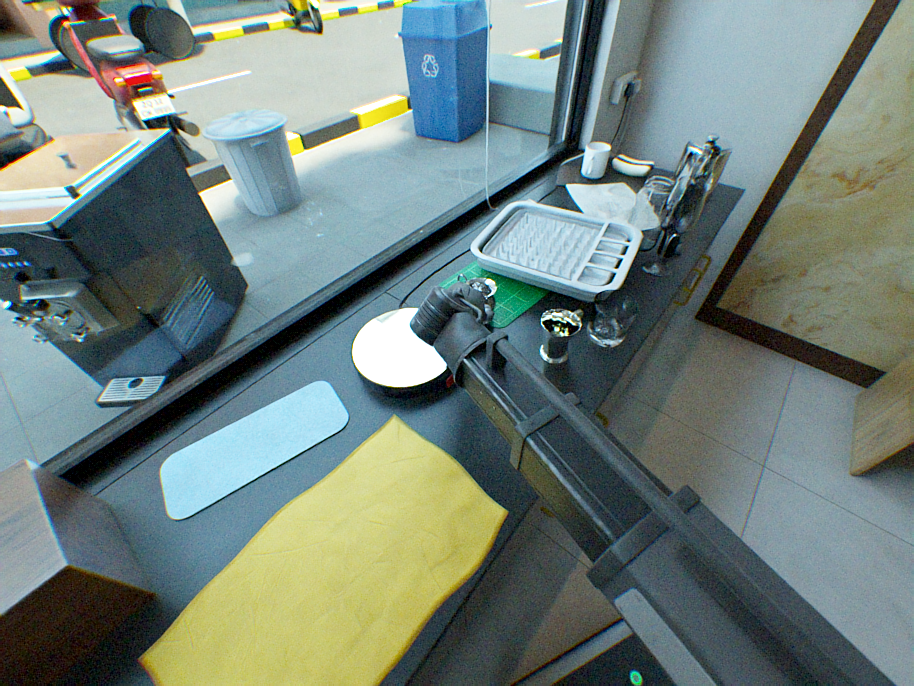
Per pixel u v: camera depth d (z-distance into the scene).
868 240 1.123
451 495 0.601
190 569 0.542
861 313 1.236
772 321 1.429
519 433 0.379
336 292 0.901
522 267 0.878
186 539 0.570
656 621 0.283
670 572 0.284
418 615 0.495
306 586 0.523
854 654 0.246
